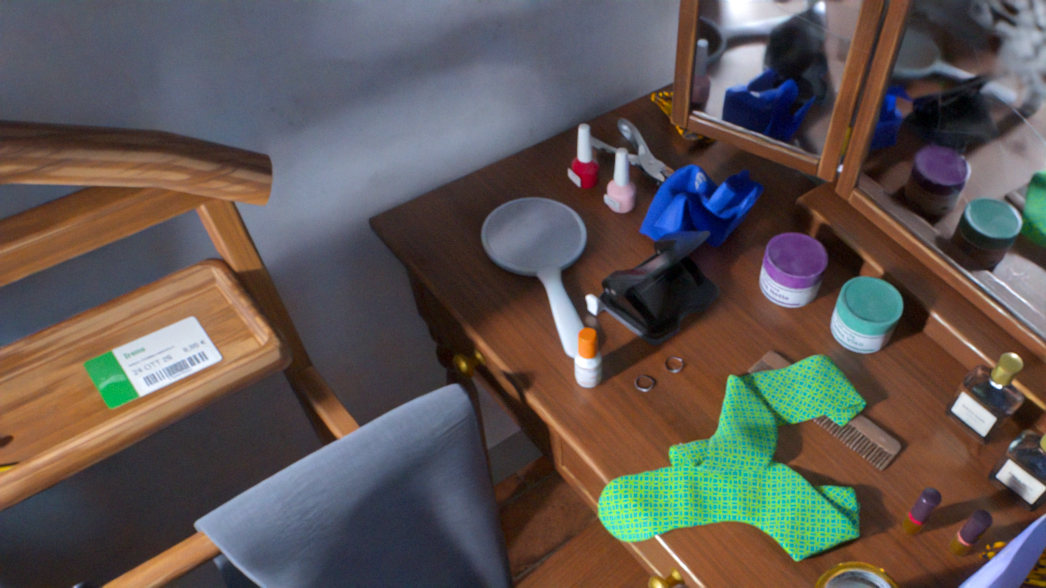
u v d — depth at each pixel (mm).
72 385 656
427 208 972
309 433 1181
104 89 715
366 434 764
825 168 996
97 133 570
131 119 746
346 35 826
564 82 1058
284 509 729
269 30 774
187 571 705
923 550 818
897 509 839
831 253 1012
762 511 815
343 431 804
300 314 1025
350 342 1114
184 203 640
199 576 1231
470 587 1078
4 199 721
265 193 644
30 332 815
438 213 970
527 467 1672
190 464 1070
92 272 816
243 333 700
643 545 907
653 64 1144
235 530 708
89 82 704
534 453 1662
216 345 691
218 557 774
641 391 875
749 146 1012
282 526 736
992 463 881
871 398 906
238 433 1090
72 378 659
